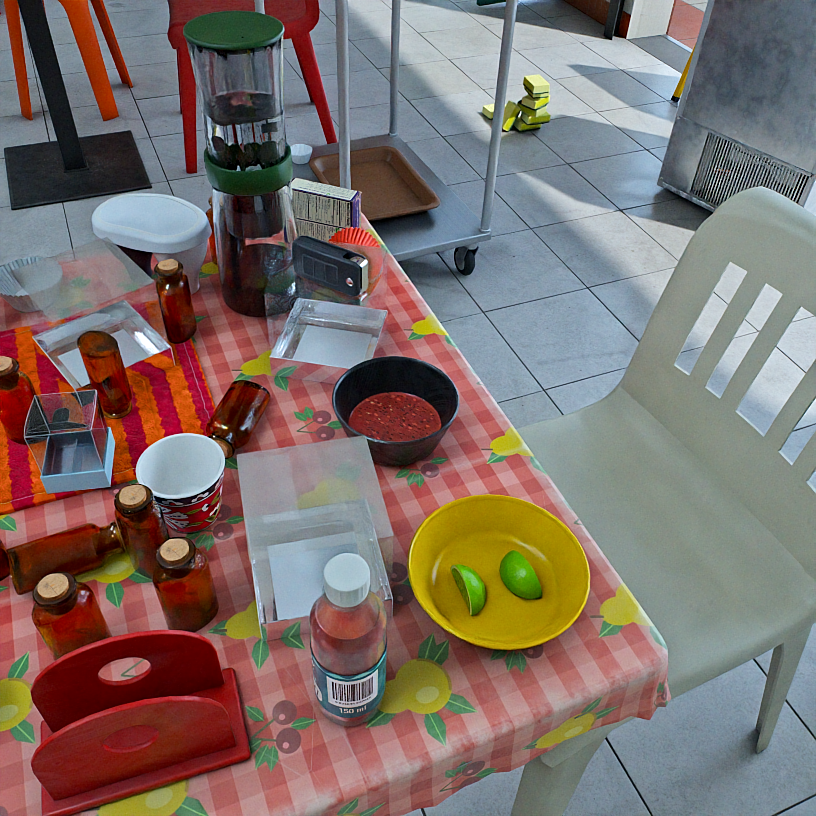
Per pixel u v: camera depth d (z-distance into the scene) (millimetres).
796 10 2062
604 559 660
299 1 2515
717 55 2279
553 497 706
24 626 599
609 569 653
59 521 669
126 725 469
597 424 1221
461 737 549
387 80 3206
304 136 2830
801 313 2171
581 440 1198
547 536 647
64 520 670
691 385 1122
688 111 2425
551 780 932
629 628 614
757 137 2289
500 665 589
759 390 1941
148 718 472
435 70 3295
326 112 2591
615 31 3657
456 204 2234
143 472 641
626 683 585
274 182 772
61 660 484
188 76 2422
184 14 2413
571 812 1229
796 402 988
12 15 2647
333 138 2652
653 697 613
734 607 998
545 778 938
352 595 455
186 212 857
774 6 2100
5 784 518
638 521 1099
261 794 518
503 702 568
